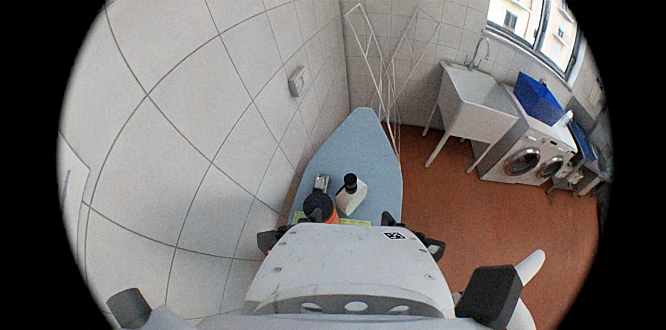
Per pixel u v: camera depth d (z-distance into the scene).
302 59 0.625
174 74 0.176
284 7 0.407
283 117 0.575
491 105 1.020
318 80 0.839
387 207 0.526
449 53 1.018
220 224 0.333
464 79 1.052
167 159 0.197
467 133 0.997
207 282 0.264
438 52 1.053
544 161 0.781
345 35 1.167
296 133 0.695
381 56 1.225
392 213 0.513
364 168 0.617
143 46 0.095
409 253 0.076
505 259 0.852
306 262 0.067
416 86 1.407
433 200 1.339
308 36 0.625
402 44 1.109
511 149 0.880
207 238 0.289
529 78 0.661
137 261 0.106
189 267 0.224
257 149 0.460
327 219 0.364
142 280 0.101
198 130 0.259
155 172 0.173
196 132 0.255
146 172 0.155
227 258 0.348
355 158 0.645
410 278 0.054
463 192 1.320
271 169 0.547
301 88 0.610
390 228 0.121
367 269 0.061
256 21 0.323
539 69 0.589
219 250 0.323
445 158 1.548
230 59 0.293
